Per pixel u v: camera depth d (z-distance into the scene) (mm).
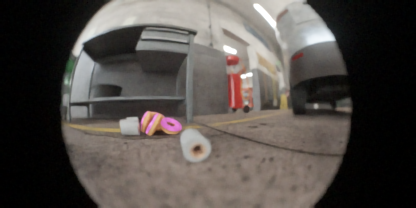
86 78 417
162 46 583
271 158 148
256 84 2234
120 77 797
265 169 119
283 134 277
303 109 685
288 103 4221
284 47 499
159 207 50
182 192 86
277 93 2990
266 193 64
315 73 269
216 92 1495
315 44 149
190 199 74
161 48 581
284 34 421
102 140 164
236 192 83
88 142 98
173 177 116
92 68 438
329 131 108
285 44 459
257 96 2232
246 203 59
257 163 145
